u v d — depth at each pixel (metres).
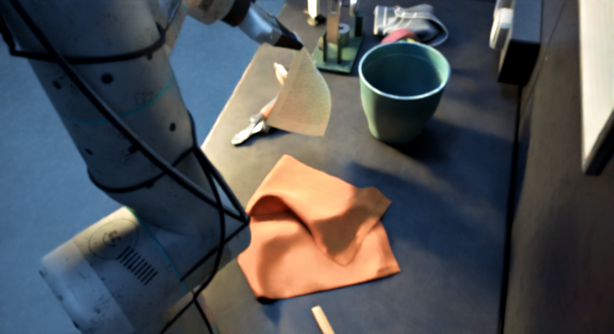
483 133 1.187
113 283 0.520
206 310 0.676
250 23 0.894
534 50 1.141
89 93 0.401
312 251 1.008
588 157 0.570
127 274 0.526
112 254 0.529
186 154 0.491
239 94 1.315
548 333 0.631
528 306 0.756
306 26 1.486
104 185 0.495
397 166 1.138
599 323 0.481
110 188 0.492
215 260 0.578
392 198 1.083
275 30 0.921
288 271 0.980
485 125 1.203
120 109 0.430
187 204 0.525
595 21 0.660
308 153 1.176
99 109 0.410
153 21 0.436
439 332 0.898
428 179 1.111
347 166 1.145
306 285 0.962
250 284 0.952
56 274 0.516
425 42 1.405
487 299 0.932
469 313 0.917
